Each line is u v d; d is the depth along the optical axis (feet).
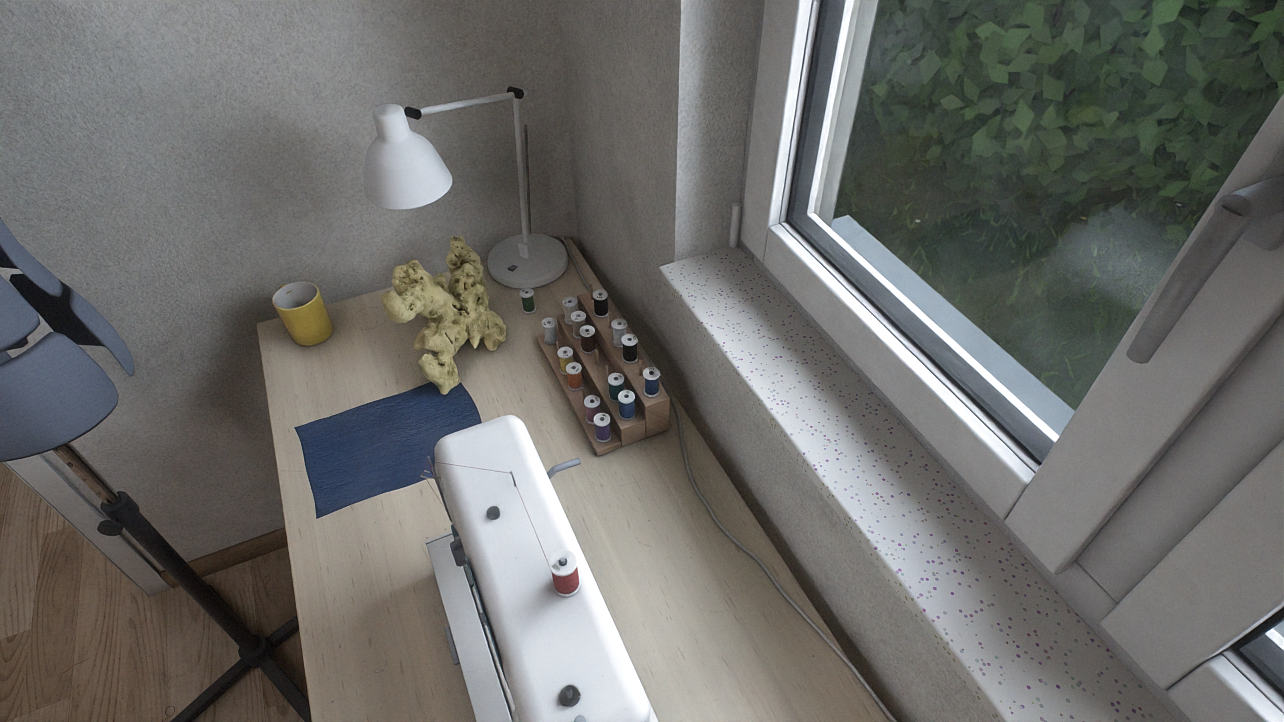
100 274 4.194
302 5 3.748
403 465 3.877
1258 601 1.816
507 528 2.524
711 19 3.023
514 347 4.493
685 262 3.831
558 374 4.270
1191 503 1.974
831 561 3.249
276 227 4.445
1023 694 2.310
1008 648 2.410
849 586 3.164
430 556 3.198
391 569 3.461
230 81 3.834
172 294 4.445
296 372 4.356
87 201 3.922
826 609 3.460
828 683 3.086
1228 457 1.843
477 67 4.329
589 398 3.942
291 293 4.473
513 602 2.336
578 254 5.136
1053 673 2.355
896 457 2.947
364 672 3.130
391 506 3.703
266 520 6.027
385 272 4.970
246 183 4.202
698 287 3.690
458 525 2.581
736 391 3.629
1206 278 1.523
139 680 5.514
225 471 5.509
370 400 4.199
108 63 3.569
